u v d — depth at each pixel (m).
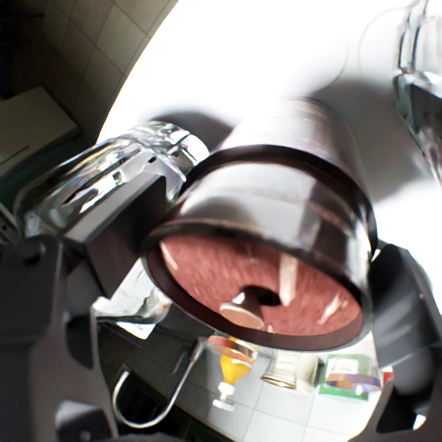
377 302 0.058
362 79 0.081
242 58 0.097
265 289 0.060
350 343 0.052
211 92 0.118
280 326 0.077
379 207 0.126
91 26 0.799
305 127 0.063
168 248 0.065
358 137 0.103
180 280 0.081
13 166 1.005
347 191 0.052
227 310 0.059
